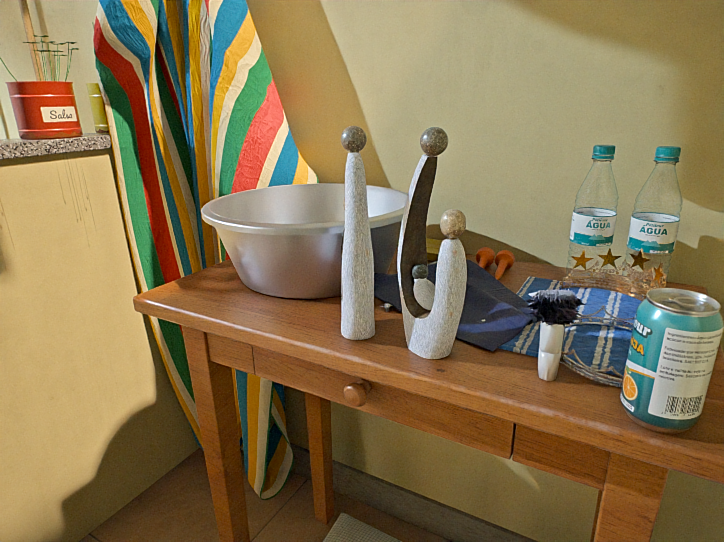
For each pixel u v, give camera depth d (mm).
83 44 1380
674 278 820
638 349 435
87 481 1258
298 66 1055
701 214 773
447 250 518
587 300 718
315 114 1071
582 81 799
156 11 1042
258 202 940
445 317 541
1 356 1034
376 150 1023
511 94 859
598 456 521
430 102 935
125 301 1273
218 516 951
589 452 525
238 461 924
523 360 567
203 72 1061
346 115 1034
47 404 1136
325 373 685
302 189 981
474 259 920
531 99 845
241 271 774
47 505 1174
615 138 800
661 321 411
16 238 1025
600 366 544
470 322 660
